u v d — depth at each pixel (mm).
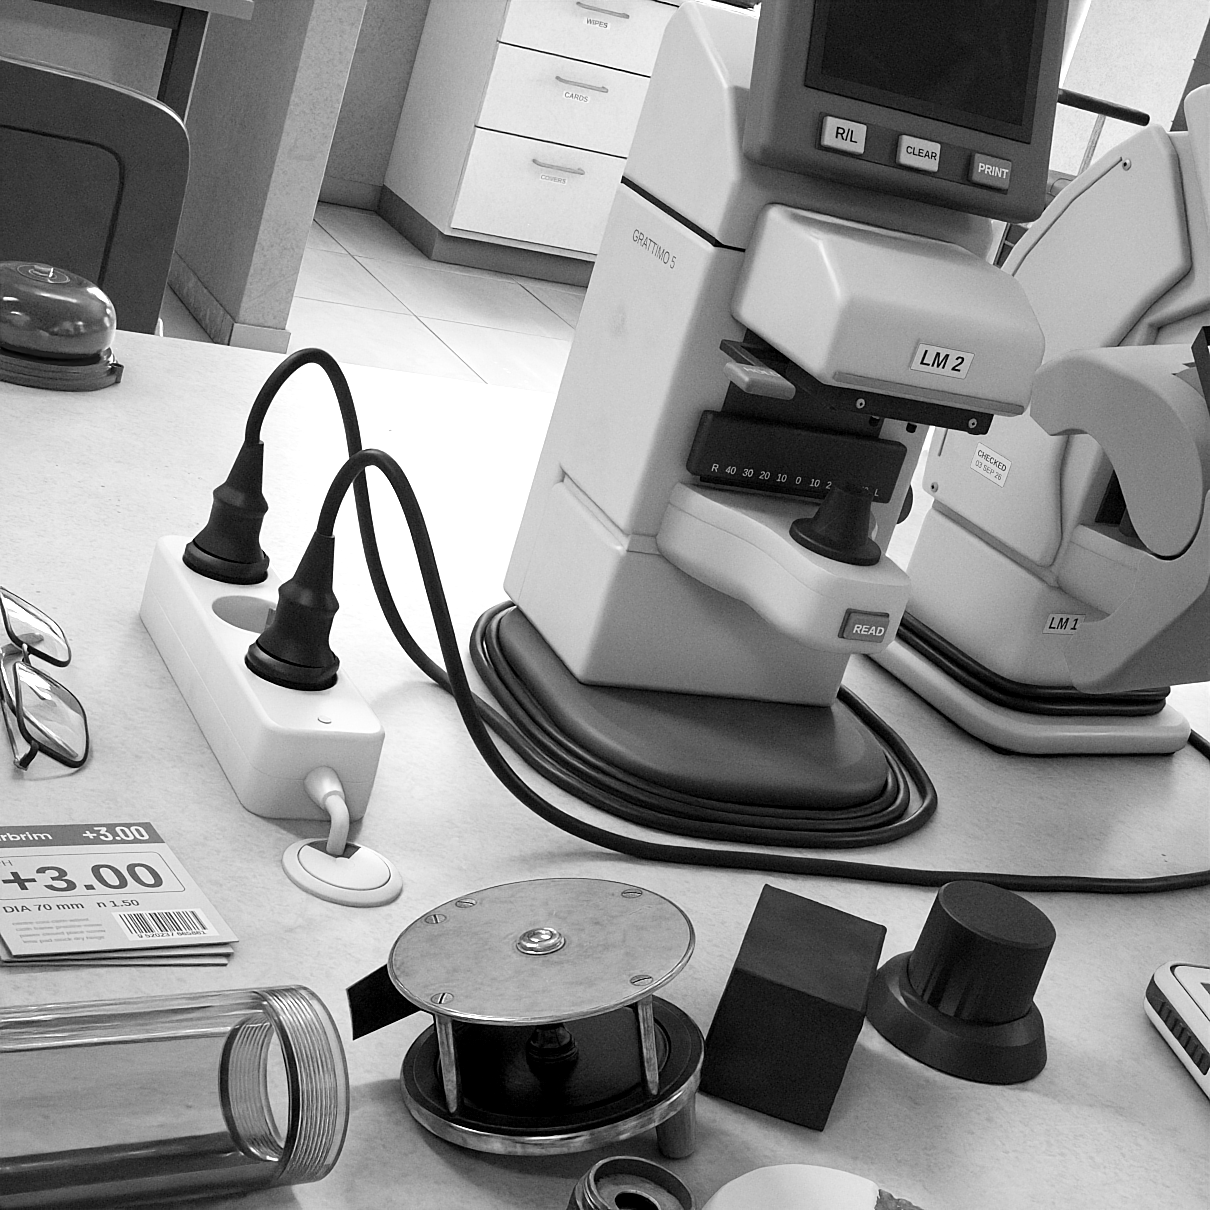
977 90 968
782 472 1015
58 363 1286
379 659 1050
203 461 1239
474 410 1491
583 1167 710
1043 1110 829
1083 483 1144
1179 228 1087
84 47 3265
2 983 711
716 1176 727
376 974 722
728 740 1028
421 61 5558
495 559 1227
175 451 1241
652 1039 684
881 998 856
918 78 953
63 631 949
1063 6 988
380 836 883
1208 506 596
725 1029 764
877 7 941
